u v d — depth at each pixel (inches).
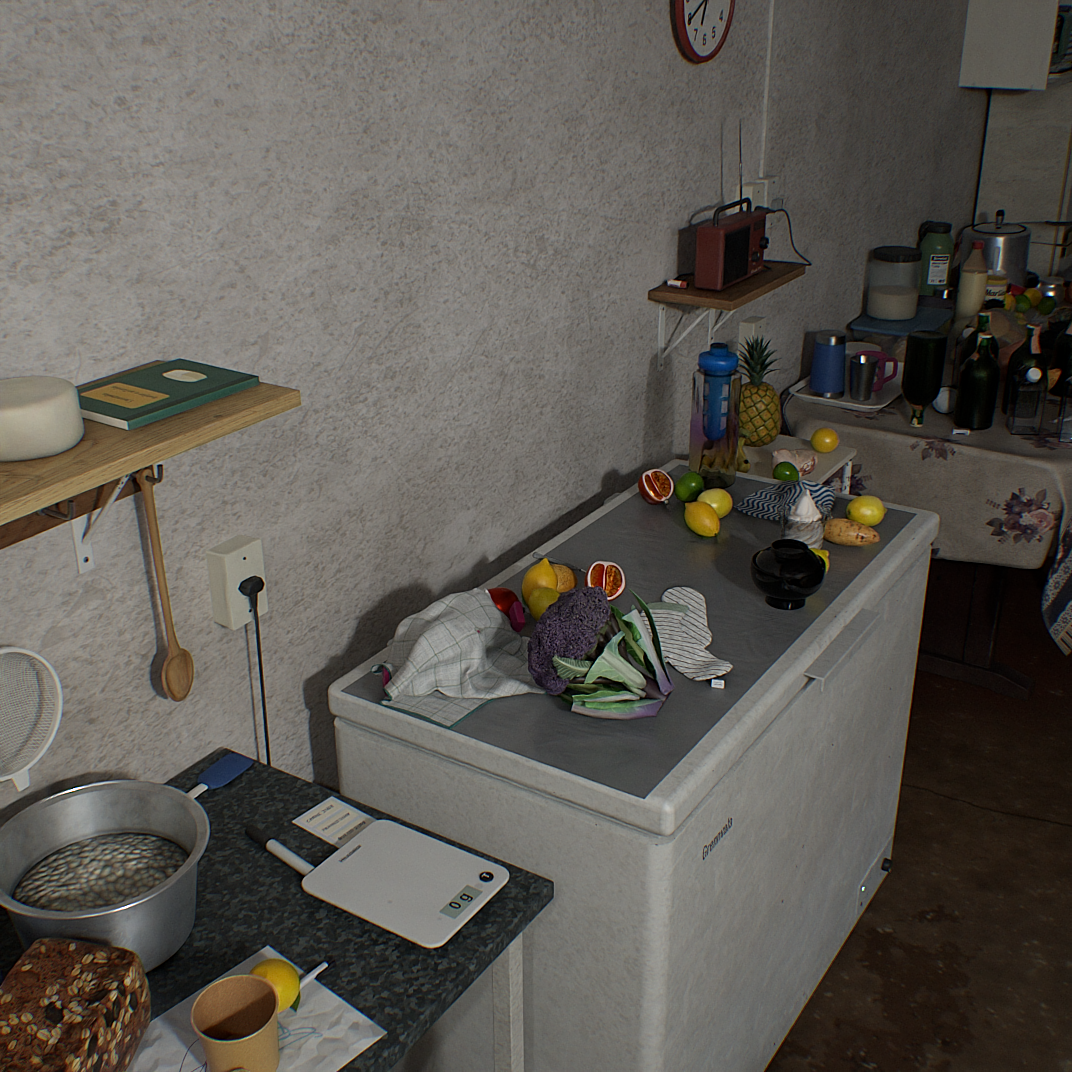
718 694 77.12
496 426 96.40
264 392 62.41
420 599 93.02
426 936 61.56
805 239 139.21
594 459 110.31
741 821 77.84
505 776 73.01
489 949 61.89
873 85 146.10
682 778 69.44
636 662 80.67
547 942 75.88
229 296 71.08
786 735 81.52
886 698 100.69
